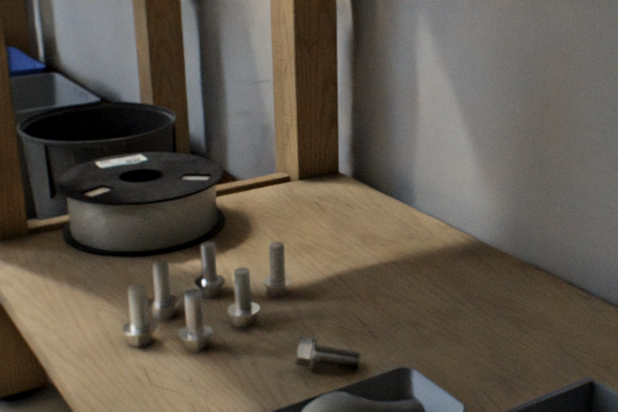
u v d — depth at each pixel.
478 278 1.046
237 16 1.698
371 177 1.412
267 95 1.653
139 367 0.866
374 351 0.891
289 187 1.340
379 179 1.395
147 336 0.903
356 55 1.388
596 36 0.990
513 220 1.155
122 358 0.881
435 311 0.970
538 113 1.084
